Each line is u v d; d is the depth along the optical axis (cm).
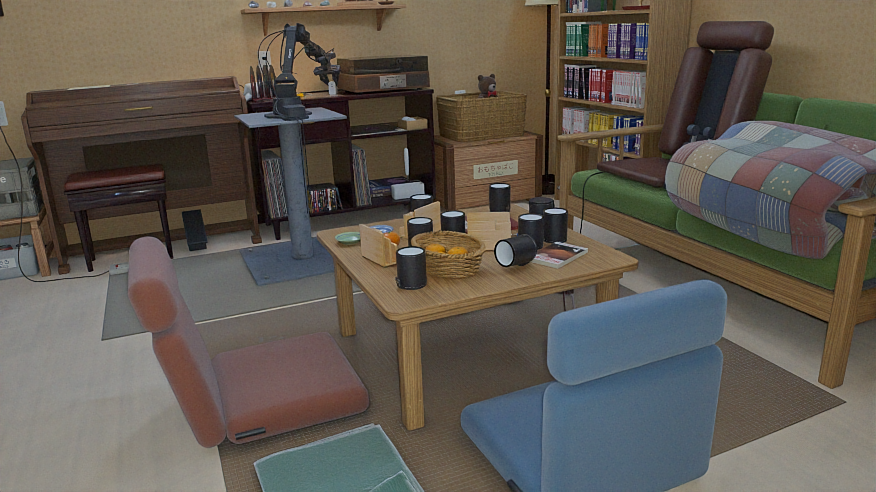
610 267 189.1
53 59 317.9
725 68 282.7
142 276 157.8
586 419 131.5
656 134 330.6
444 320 249.3
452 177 381.2
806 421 178.6
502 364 215.5
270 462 165.8
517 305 260.2
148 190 313.8
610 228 282.8
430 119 365.5
